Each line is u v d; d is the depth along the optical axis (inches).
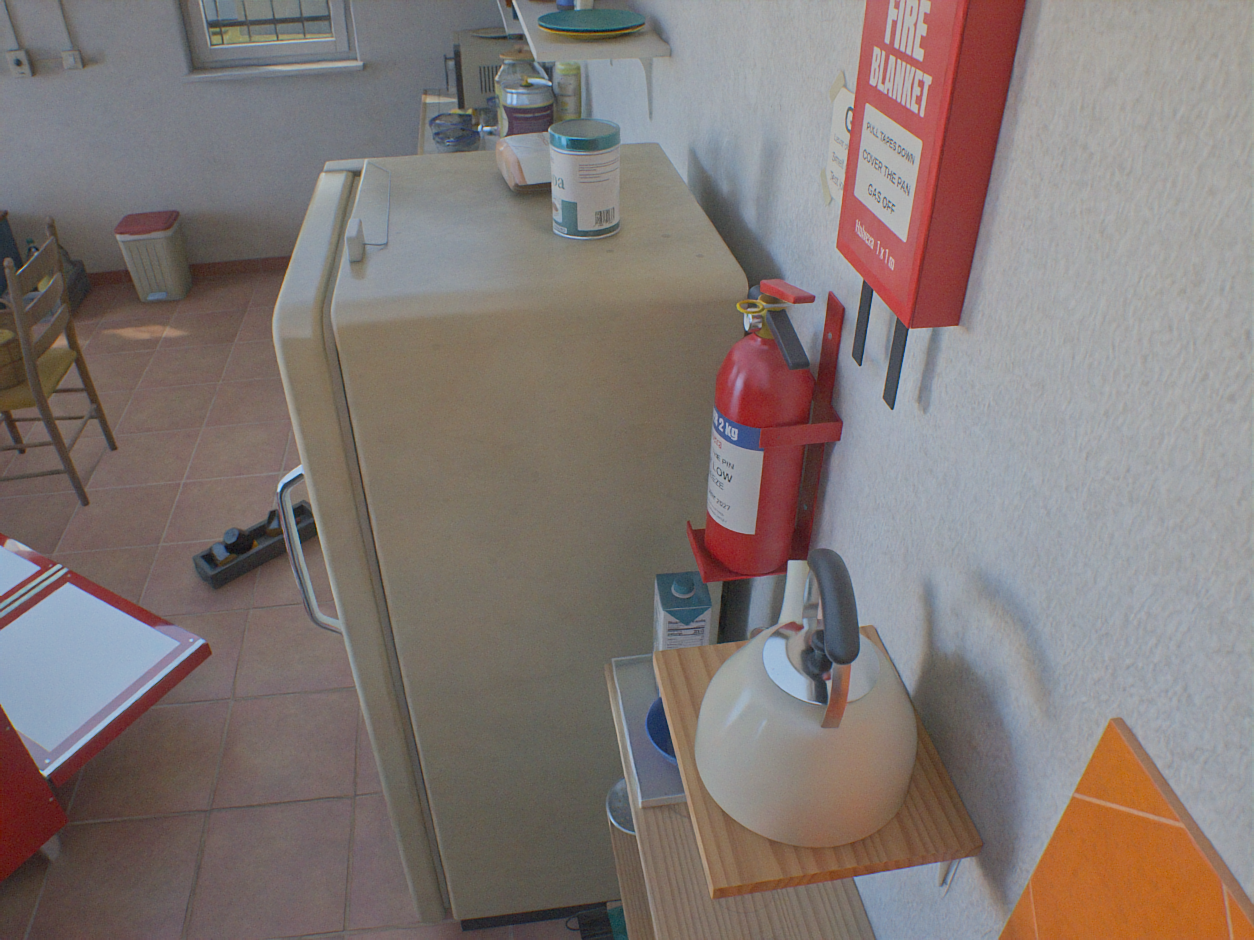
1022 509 26.90
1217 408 18.87
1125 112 20.72
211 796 89.76
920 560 34.13
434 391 46.83
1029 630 27.02
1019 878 28.45
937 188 26.77
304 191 183.83
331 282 47.57
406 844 68.46
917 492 33.91
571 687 60.83
